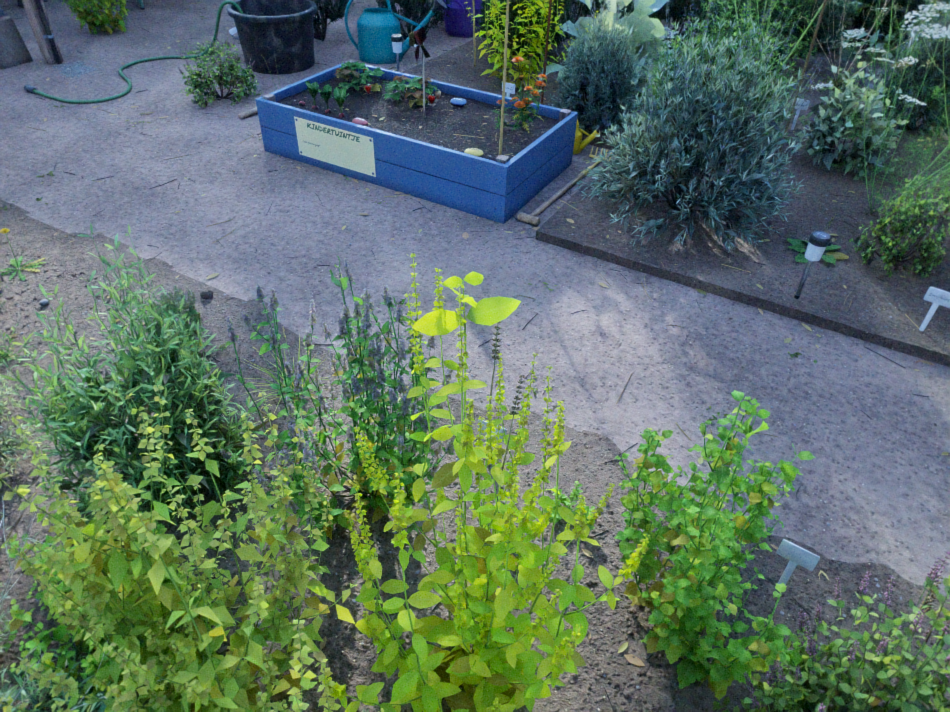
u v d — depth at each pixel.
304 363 1.926
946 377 2.071
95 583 0.862
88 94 3.661
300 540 1.110
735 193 2.400
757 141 2.414
